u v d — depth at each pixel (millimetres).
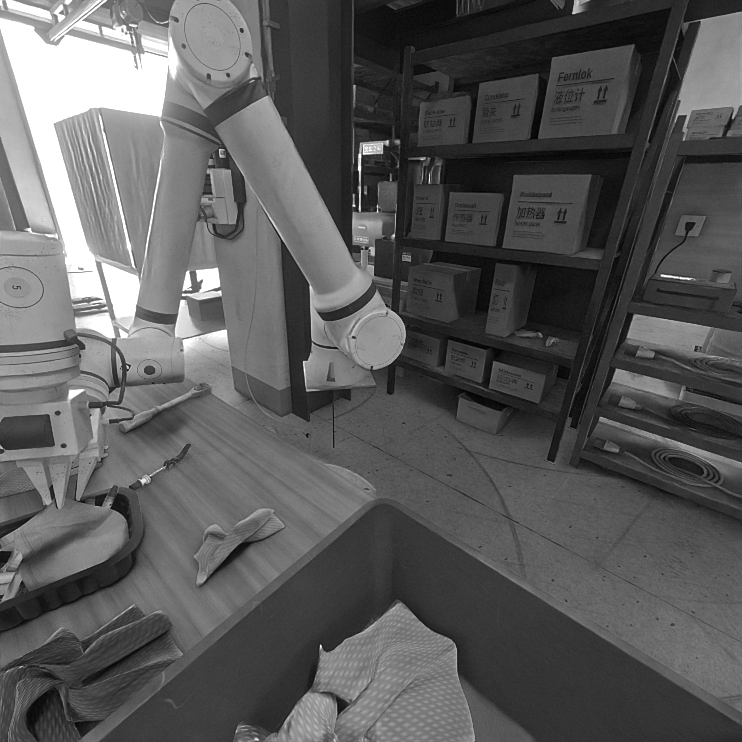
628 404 1879
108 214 2675
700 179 1694
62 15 6152
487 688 435
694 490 1771
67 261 7441
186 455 833
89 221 3024
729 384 1569
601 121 1570
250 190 1977
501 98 1793
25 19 5855
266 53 1728
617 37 1638
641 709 333
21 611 494
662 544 1633
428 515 1746
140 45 7001
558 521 1734
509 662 411
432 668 418
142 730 295
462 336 2250
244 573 579
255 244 2091
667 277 1712
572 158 2021
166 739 311
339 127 2035
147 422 947
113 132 2324
